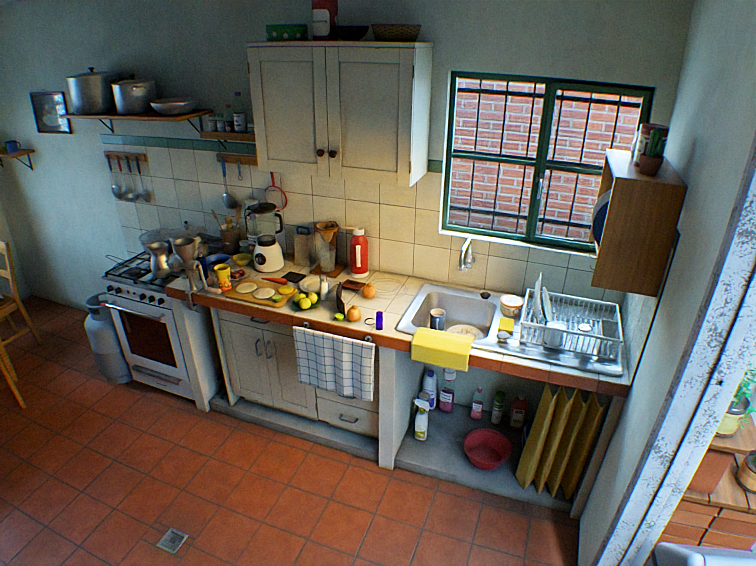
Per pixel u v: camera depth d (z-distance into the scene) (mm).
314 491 2432
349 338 2164
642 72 1850
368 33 2158
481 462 2413
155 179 2985
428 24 2054
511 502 2381
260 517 2279
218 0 2319
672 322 1452
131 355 2956
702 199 1340
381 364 2246
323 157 2186
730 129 1168
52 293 4024
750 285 1075
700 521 1601
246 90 2498
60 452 2561
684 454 1344
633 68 1855
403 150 2043
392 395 2311
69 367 3258
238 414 2866
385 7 2080
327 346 2215
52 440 2637
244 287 2463
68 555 2007
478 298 2447
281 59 2040
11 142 3180
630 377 1848
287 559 2085
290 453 2658
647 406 1551
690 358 1222
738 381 1201
